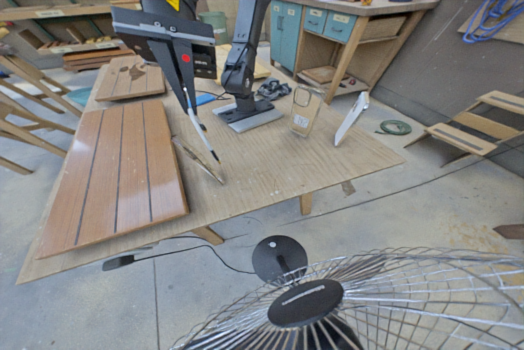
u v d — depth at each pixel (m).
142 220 0.260
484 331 0.125
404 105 1.566
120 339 0.681
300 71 2.018
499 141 0.990
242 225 0.969
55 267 0.252
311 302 0.124
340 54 1.895
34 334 0.698
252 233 0.938
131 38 0.156
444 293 0.746
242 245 0.899
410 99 1.498
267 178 0.347
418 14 1.151
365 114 1.644
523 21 0.857
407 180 1.136
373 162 0.367
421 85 1.379
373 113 1.651
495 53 0.987
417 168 1.199
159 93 0.601
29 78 1.293
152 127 0.414
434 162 1.230
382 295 0.748
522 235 0.815
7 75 2.476
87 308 0.748
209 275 0.815
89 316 0.730
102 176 0.318
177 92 0.206
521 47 0.904
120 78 0.613
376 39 1.273
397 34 1.338
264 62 0.771
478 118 1.001
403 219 0.965
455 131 1.099
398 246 0.874
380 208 1.012
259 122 0.455
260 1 0.302
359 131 0.436
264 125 0.464
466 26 1.027
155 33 0.156
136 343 0.673
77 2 2.177
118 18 0.149
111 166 0.334
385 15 1.292
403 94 1.531
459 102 1.220
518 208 0.988
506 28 0.909
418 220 0.959
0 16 1.852
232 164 0.375
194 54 0.188
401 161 0.367
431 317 0.697
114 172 0.324
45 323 0.719
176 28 0.163
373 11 1.004
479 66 1.063
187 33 0.166
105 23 2.426
